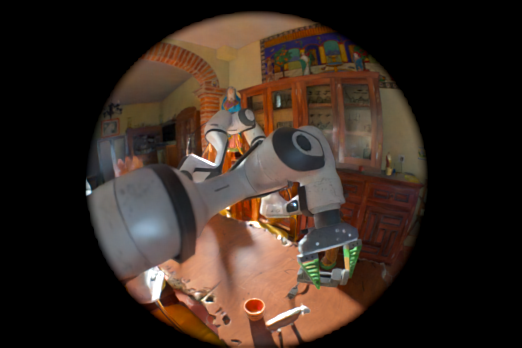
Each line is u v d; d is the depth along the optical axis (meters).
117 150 3.907
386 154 1.329
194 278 0.523
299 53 1.603
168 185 0.133
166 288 0.726
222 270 0.582
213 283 0.508
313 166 0.259
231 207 1.739
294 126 1.717
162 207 0.122
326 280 0.261
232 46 2.061
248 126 0.841
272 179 0.280
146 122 4.555
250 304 0.382
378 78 1.025
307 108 1.564
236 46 2.075
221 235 0.841
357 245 0.269
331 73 1.247
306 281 0.273
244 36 1.761
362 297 0.358
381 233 1.183
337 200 0.268
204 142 2.414
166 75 2.734
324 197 0.273
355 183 1.303
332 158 0.304
